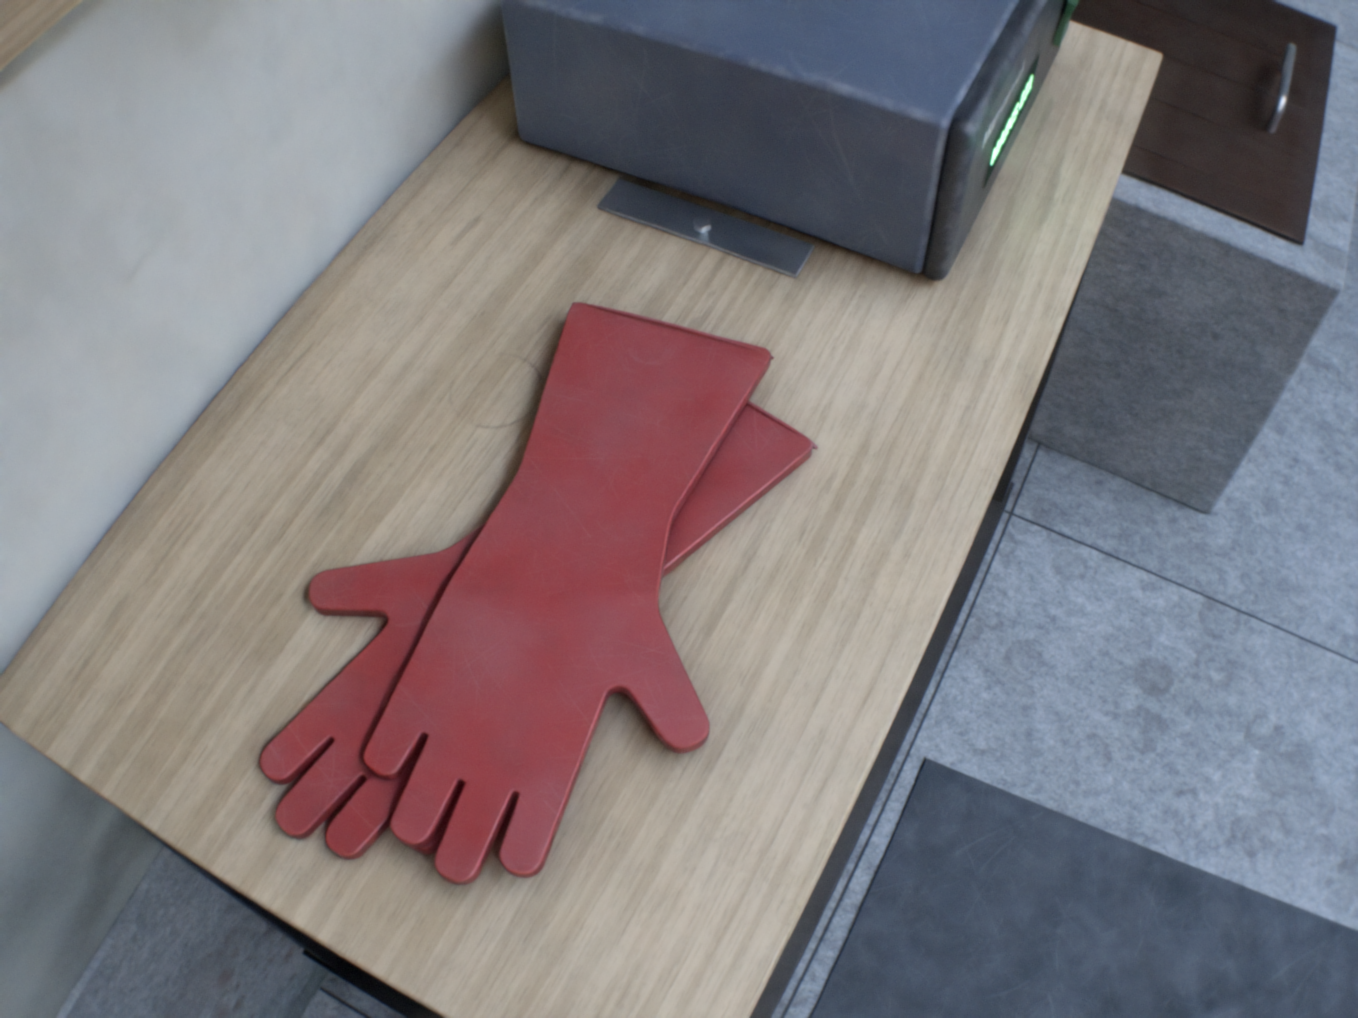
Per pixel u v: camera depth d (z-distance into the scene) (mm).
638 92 707
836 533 636
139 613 614
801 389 686
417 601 607
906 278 732
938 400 682
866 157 666
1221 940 1208
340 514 646
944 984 1199
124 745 573
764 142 693
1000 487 1357
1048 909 1238
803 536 635
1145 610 1435
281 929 958
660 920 529
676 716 563
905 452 663
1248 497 1521
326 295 732
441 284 734
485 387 690
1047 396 1487
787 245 743
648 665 577
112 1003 822
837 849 1167
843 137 662
